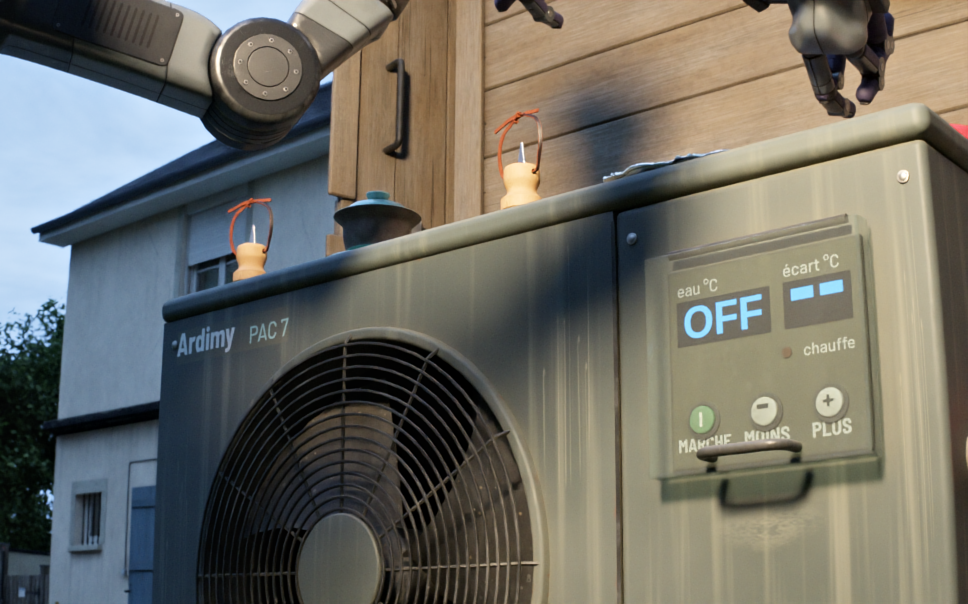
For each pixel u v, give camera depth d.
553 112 2.153
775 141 1.101
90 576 16.048
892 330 1.005
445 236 1.324
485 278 1.287
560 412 1.198
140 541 15.353
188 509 1.516
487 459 1.287
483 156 2.230
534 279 1.247
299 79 1.235
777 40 1.902
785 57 1.887
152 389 15.880
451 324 1.304
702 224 1.138
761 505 1.049
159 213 16.497
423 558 1.325
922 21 1.752
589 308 1.199
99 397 16.609
